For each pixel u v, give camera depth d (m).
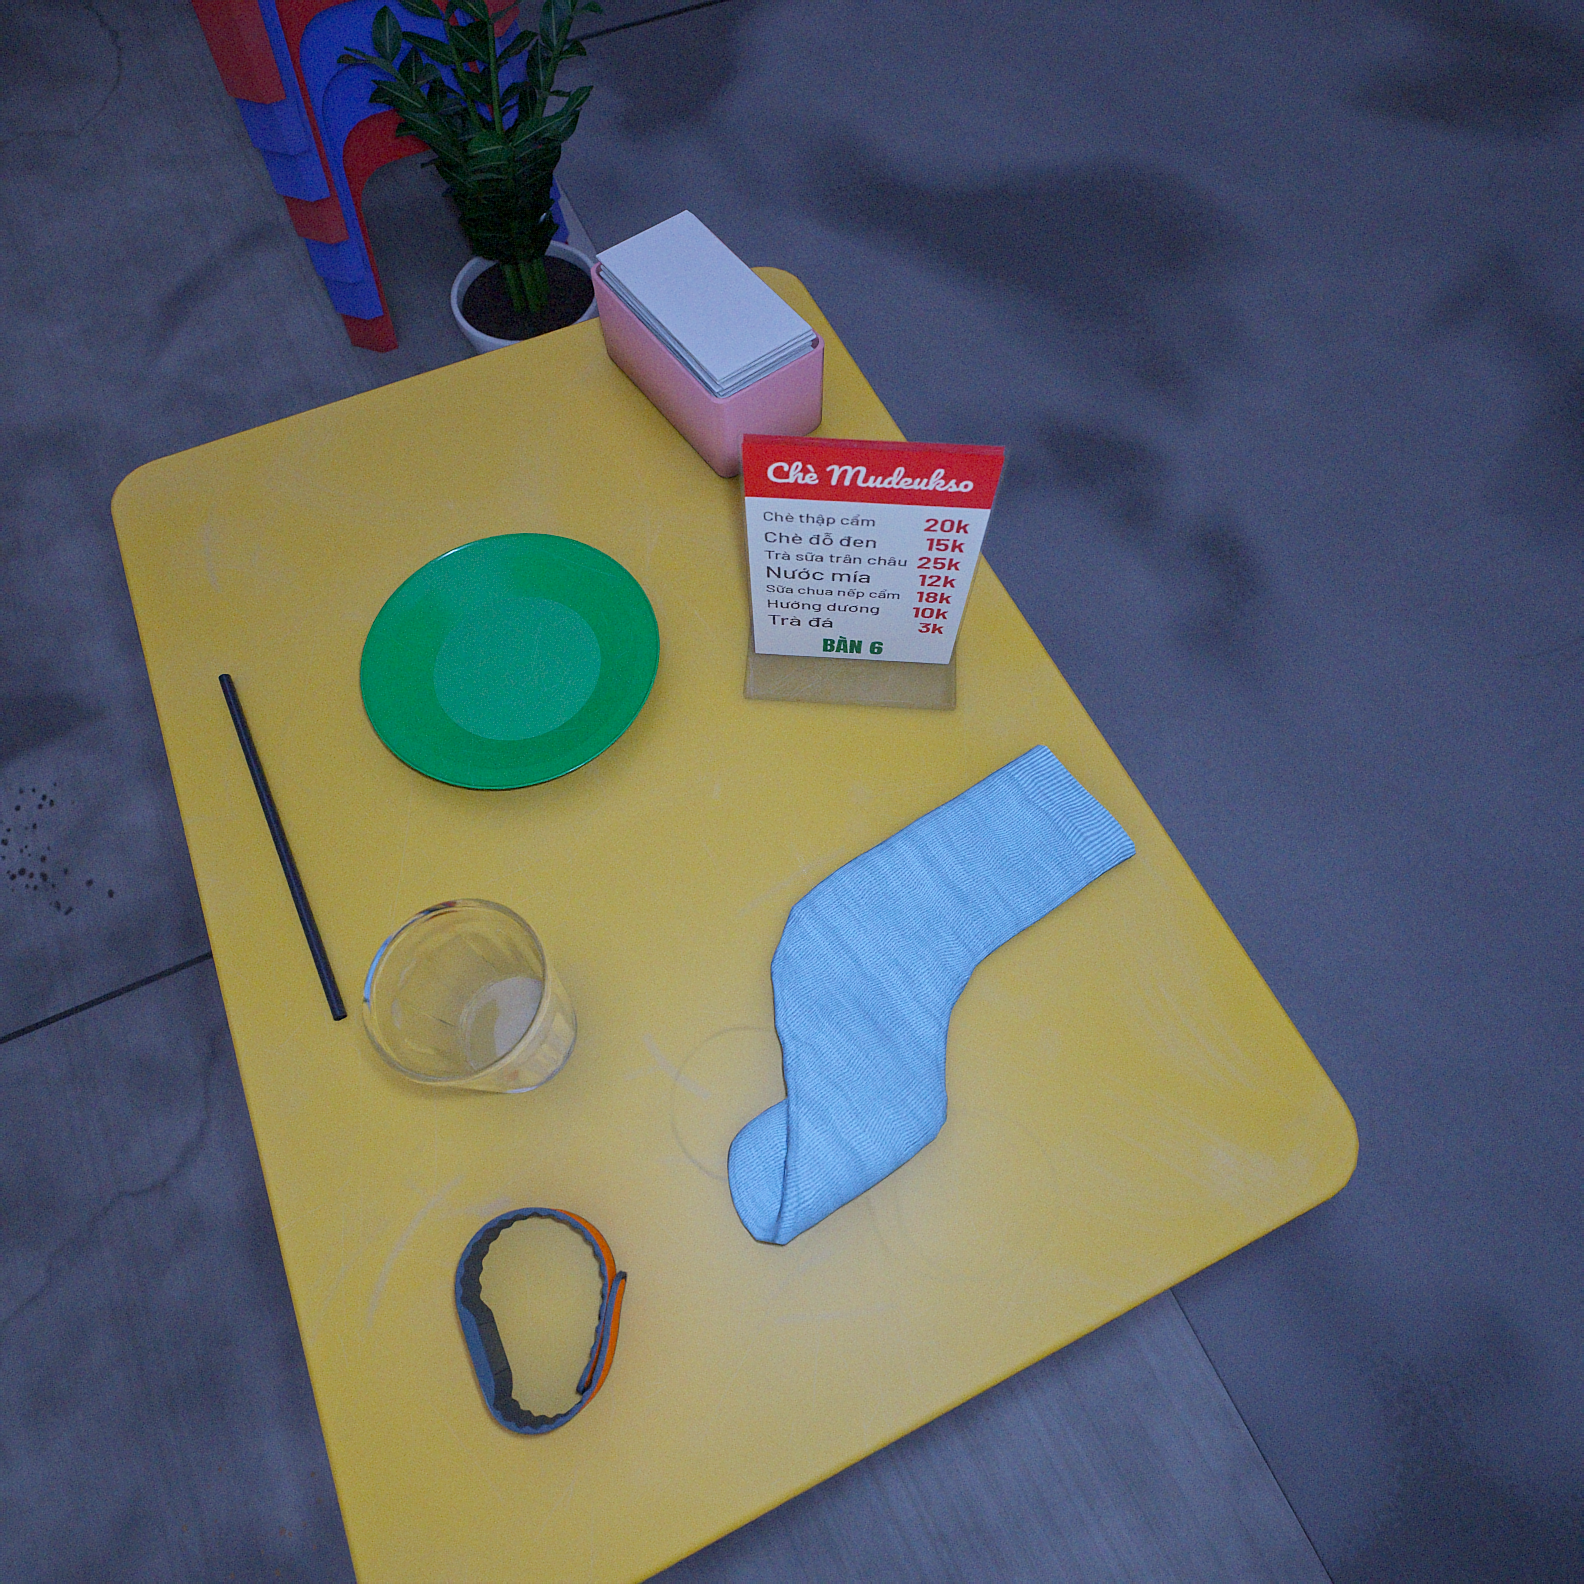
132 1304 0.811
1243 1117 0.430
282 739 0.505
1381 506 1.142
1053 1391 0.785
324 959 0.454
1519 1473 0.763
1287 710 1.034
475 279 1.130
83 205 1.353
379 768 0.499
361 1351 0.395
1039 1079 0.437
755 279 0.541
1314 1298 0.812
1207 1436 0.773
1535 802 0.991
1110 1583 0.735
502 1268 0.407
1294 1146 0.425
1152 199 1.356
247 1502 0.756
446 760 0.484
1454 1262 0.823
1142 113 1.431
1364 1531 0.749
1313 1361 0.794
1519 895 0.952
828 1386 0.389
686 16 1.528
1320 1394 0.785
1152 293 1.283
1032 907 0.460
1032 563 1.110
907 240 1.324
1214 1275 0.819
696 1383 0.390
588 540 0.556
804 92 1.452
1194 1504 0.755
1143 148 1.399
